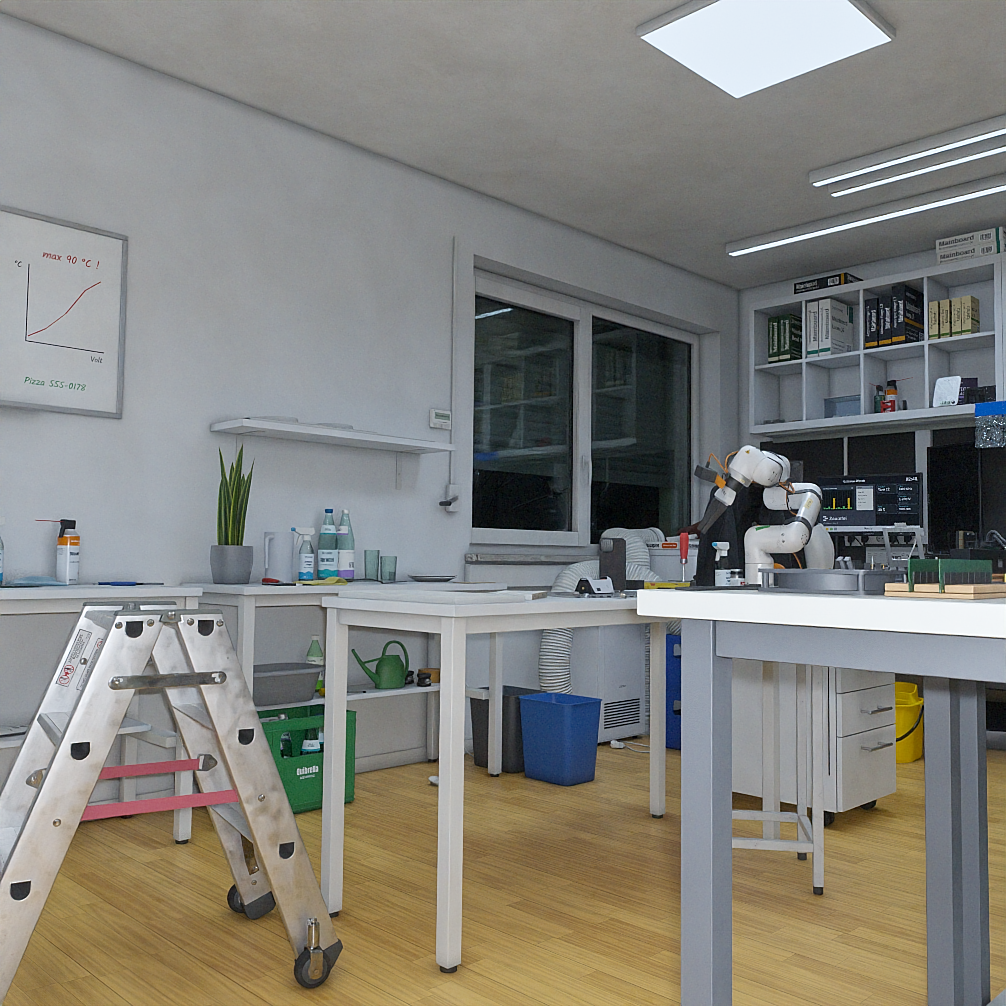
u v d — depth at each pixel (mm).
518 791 3678
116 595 2822
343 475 3961
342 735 2404
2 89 3083
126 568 3314
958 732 1475
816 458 5717
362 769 3970
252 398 3678
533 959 2137
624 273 5327
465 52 3298
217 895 2514
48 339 3151
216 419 3570
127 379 3338
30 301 3116
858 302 5538
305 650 3806
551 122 3818
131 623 1971
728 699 1031
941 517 5060
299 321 3837
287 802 2010
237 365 3638
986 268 4872
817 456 5714
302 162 3872
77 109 3248
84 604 2190
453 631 2094
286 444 3776
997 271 4773
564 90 3556
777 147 4023
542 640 4526
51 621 3135
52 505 3149
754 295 6078
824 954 2183
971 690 1539
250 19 3111
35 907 1757
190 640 1922
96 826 3137
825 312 5418
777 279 5903
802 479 5687
